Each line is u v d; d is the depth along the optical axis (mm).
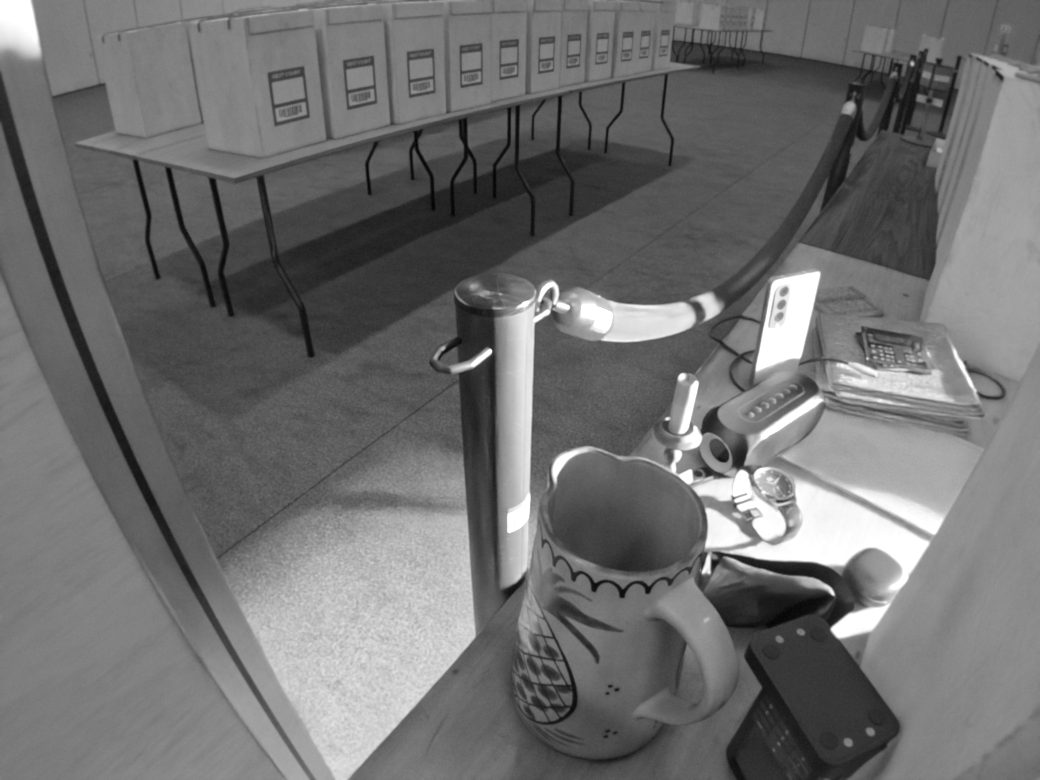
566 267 2807
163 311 2438
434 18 2028
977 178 730
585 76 3051
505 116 5768
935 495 615
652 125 5591
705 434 636
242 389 1981
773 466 661
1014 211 716
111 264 2872
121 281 2696
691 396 466
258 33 1558
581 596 318
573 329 479
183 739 357
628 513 406
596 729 377
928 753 221
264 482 1625
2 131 176
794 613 479
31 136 185
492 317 365
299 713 1099
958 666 237
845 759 256
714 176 4180
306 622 1273
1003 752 166
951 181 1293
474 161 3584
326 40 1739
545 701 384
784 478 563
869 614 499
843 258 1167
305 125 1823
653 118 5892
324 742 1054
